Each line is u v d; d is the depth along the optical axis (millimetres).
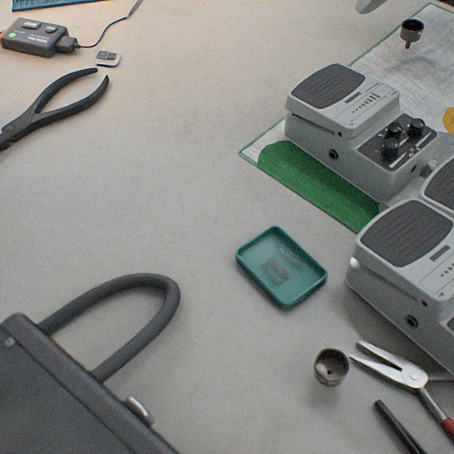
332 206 461
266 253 434
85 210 467
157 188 479
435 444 348
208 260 434
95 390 266
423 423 356
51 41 584
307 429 356
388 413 351
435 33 596
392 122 447
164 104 542
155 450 248
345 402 365
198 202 468
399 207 398
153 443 250
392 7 628
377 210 447
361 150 447
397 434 350
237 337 395
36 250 444
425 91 542
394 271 361
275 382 375
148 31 614
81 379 269
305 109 464
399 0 636
